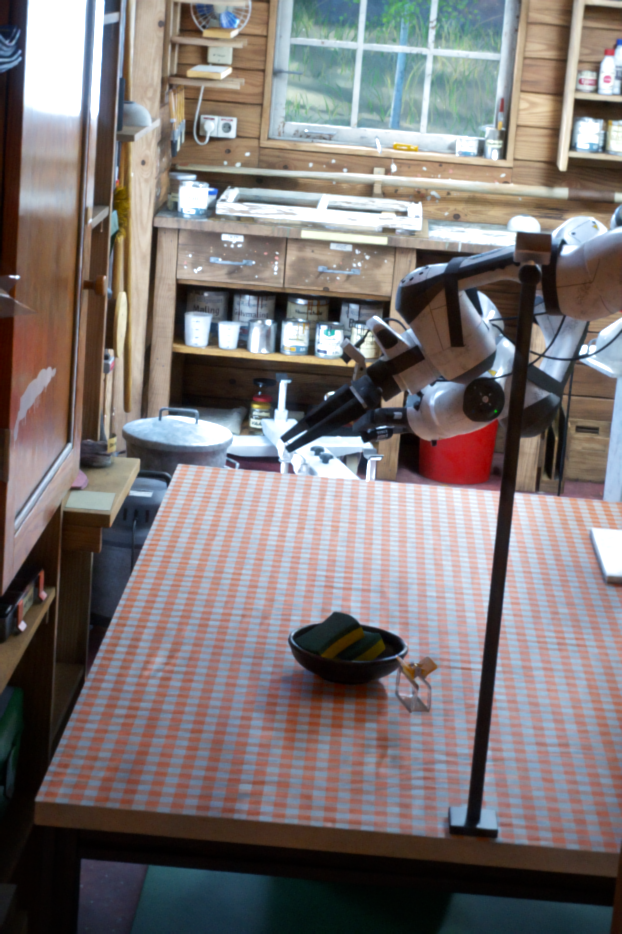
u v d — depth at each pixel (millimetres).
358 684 3029
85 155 3173
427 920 3520
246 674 3034
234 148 7681
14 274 2637
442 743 2828
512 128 7605
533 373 3225
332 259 7201
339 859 2551
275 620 3286
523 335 2406
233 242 7204
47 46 2776
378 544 3752
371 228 7278
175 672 3019
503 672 3129
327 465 6696
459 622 3348
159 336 7297
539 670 3151
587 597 3535
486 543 3814
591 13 7483
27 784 3499
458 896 3619
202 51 7601
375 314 7540
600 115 7584
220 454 6037
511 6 7608
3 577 2737
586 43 7526
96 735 2759
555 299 2899
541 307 3349
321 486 4124
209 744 2759
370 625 3298
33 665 3447
